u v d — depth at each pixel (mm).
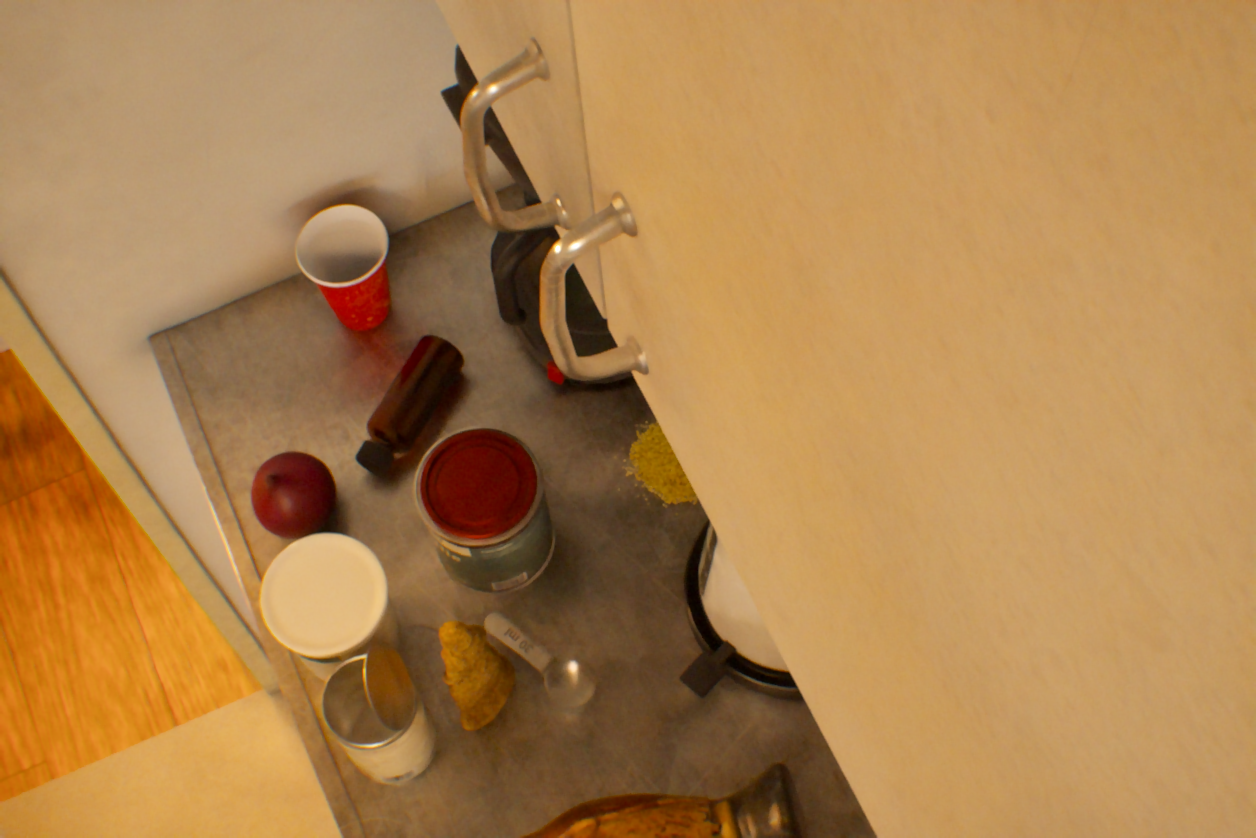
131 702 2365
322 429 1532
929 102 390
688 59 564
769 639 1341
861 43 414
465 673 1307
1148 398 345
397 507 1496
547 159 895
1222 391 313
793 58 466
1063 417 392
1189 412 330
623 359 865
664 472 1493
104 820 2291
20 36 1202
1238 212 282
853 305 508
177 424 1724
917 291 450
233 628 2140
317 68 1381
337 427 1532
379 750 1300
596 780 1384
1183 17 272
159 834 2281
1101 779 466
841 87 440
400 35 1393
